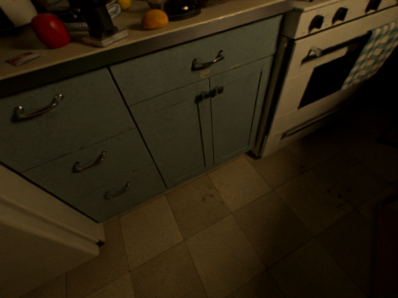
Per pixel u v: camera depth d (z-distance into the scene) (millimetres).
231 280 854
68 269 842
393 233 856
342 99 1153
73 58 433
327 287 805
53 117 525
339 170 1162
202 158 1030
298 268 858
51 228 652
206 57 618
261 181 1166
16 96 454
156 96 636
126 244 1000
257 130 1084
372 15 748
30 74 415
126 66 523
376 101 1539
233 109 871
